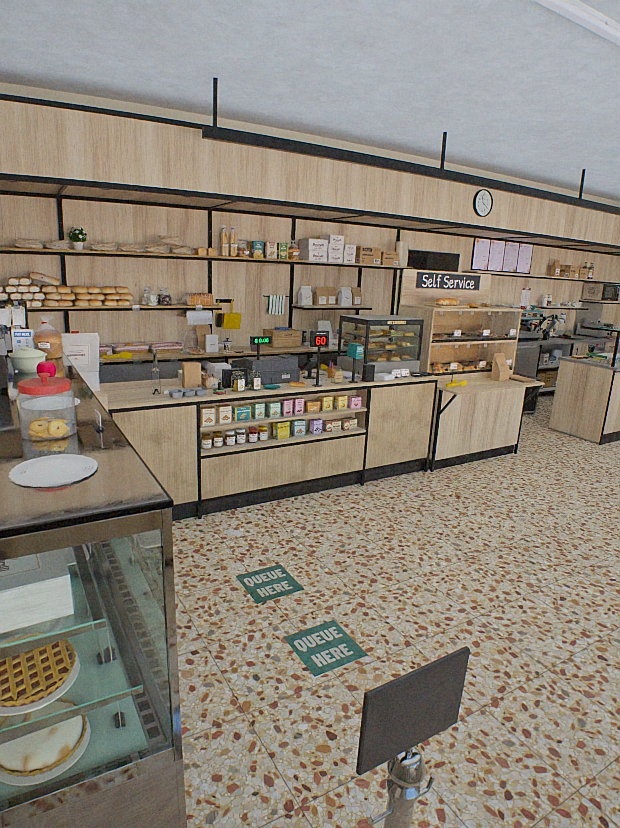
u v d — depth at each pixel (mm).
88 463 1257
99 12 2962
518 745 1945
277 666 2329
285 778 1789
